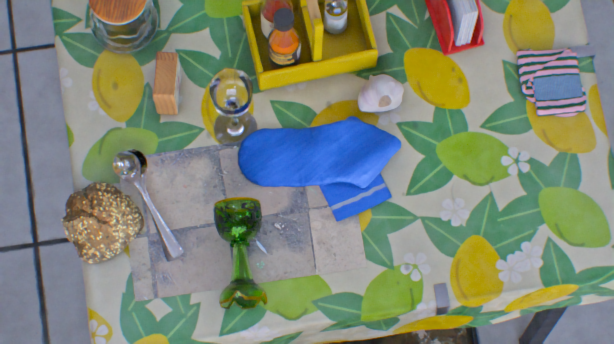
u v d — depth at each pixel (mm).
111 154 2523
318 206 2500
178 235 2486
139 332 2445
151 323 2449
